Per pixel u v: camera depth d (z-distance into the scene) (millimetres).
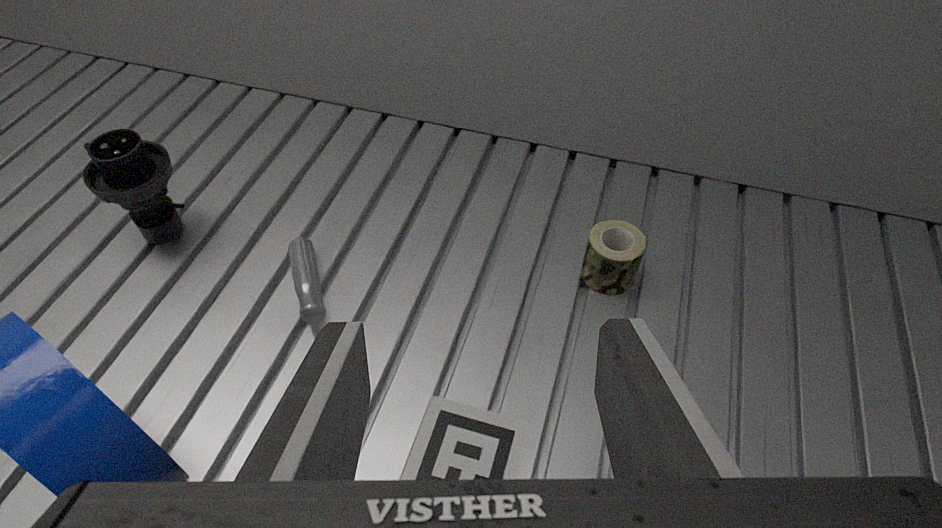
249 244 603
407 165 673
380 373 505
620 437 107
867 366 510
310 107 750
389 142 698
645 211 644
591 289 562
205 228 610
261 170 677
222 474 450
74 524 58
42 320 538
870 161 589
